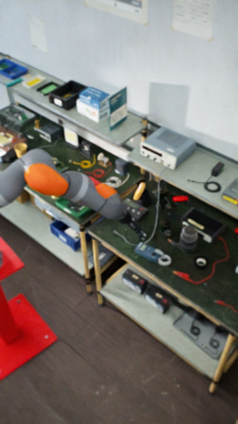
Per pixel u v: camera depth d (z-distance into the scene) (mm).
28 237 3273
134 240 2238
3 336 2564
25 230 3042
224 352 2034
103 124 2373
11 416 2348
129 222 2155
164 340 2426
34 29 2650
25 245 3217
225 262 2119
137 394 2414
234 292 1996
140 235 2255
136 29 2097
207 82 1983
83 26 2340
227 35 1778
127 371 2510
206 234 2177
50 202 2462
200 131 2180
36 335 2675
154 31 2028
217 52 1858
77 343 2644
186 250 2174
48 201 2469
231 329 1868
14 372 2527
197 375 2480
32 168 1745
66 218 2513
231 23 1735
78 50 2480
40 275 3017
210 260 2131
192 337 2429
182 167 2144
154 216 2357
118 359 2563
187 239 2119
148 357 2566
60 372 2519
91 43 2372
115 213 2001
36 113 3129
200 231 2195
